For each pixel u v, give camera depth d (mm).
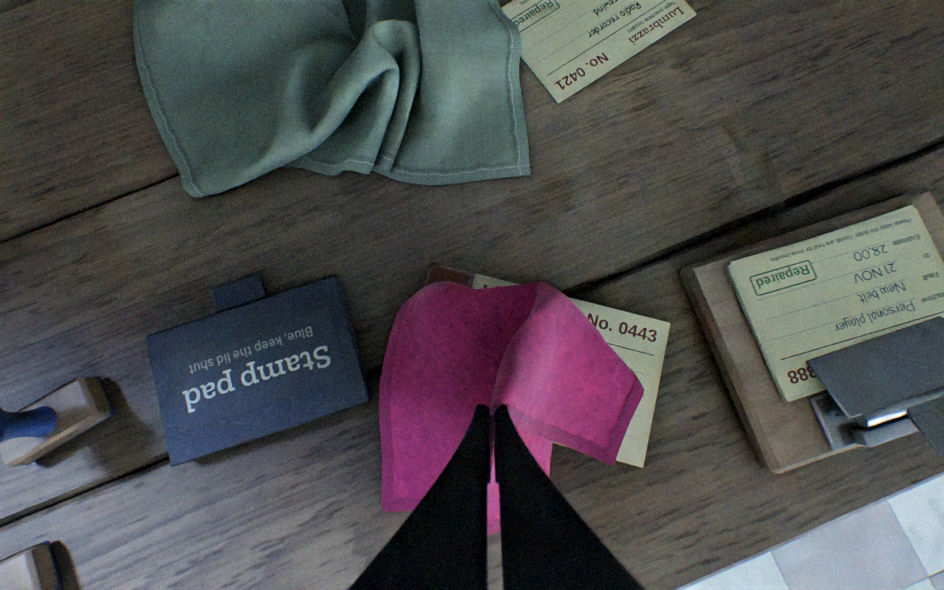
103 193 282
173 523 245
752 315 237
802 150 272
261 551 241
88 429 252
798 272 241
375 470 247
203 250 273
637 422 235
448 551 91
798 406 232
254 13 277
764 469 240
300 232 273
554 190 273
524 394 182
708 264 247
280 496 246
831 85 279
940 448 202
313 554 240
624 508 239
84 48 301
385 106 263
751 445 242
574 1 294
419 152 272
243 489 247
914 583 1064
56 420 241
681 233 265
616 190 271
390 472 242
